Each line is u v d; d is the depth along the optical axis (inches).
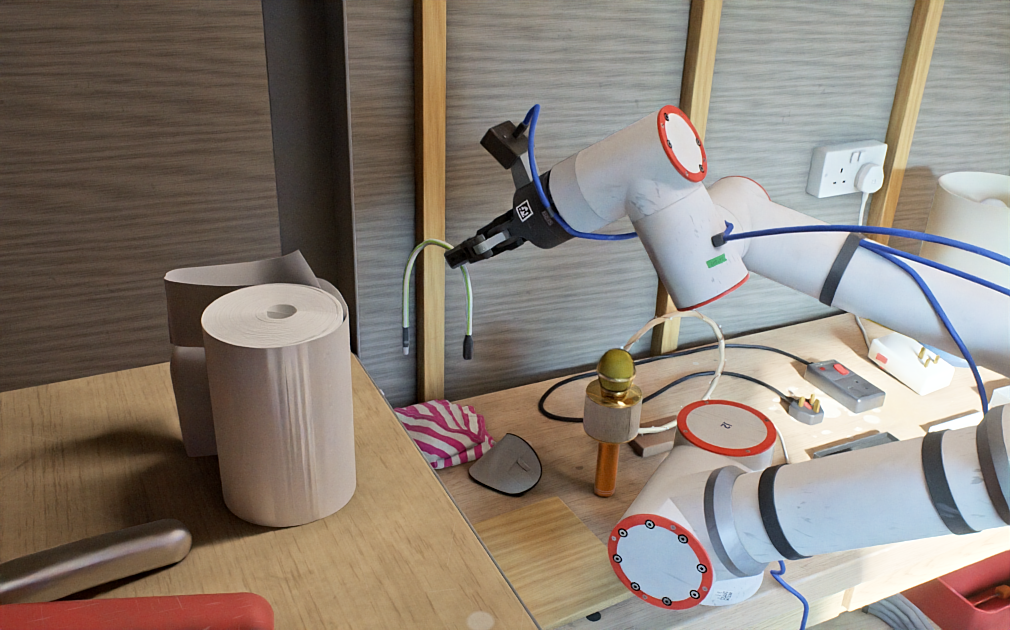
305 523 18.21
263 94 48.80
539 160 57.70
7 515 18.17
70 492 18.85
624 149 35.54
